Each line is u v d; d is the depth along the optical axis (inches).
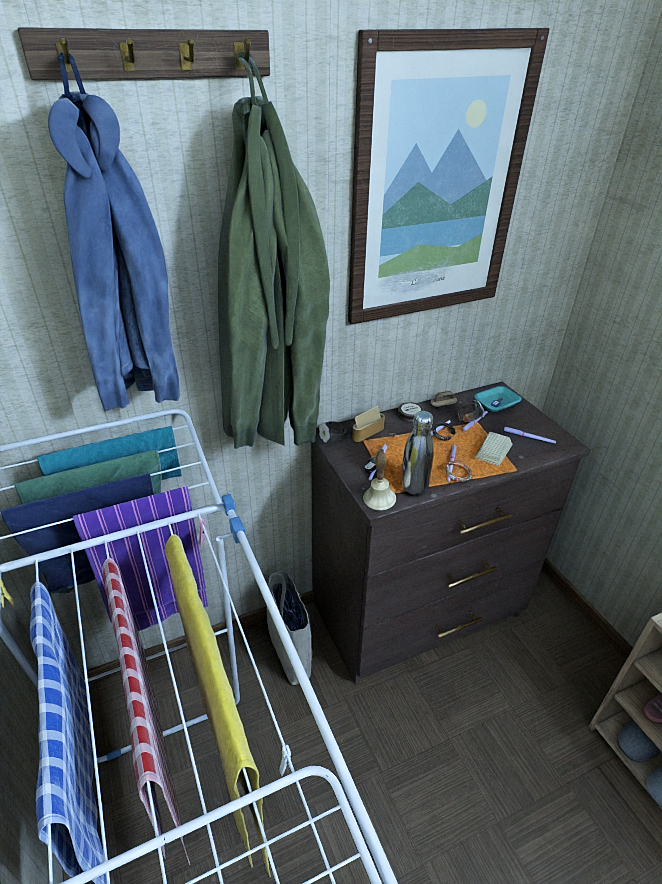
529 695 74.10
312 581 82.45
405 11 45.61
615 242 64.78
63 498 48.40
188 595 42.28
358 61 45.91
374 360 64.24
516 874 59.14
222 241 47.34
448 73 49.23
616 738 68.26
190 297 51.39
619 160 62.03
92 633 70.24
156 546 51.87
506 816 63.21
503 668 77.00
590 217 65.48
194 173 45.82
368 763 67.22
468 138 53.33
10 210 42.21
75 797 36.41
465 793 64.91
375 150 50.33
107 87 40.49
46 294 46.38
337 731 70.05
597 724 69.51
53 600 64.75
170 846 60.56
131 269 41.92
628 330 65.93
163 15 39.56
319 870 59.08
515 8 49.01
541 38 50.45
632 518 71.96
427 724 70.91
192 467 62.21
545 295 69.52
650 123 58.04
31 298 46.10
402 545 59.93
